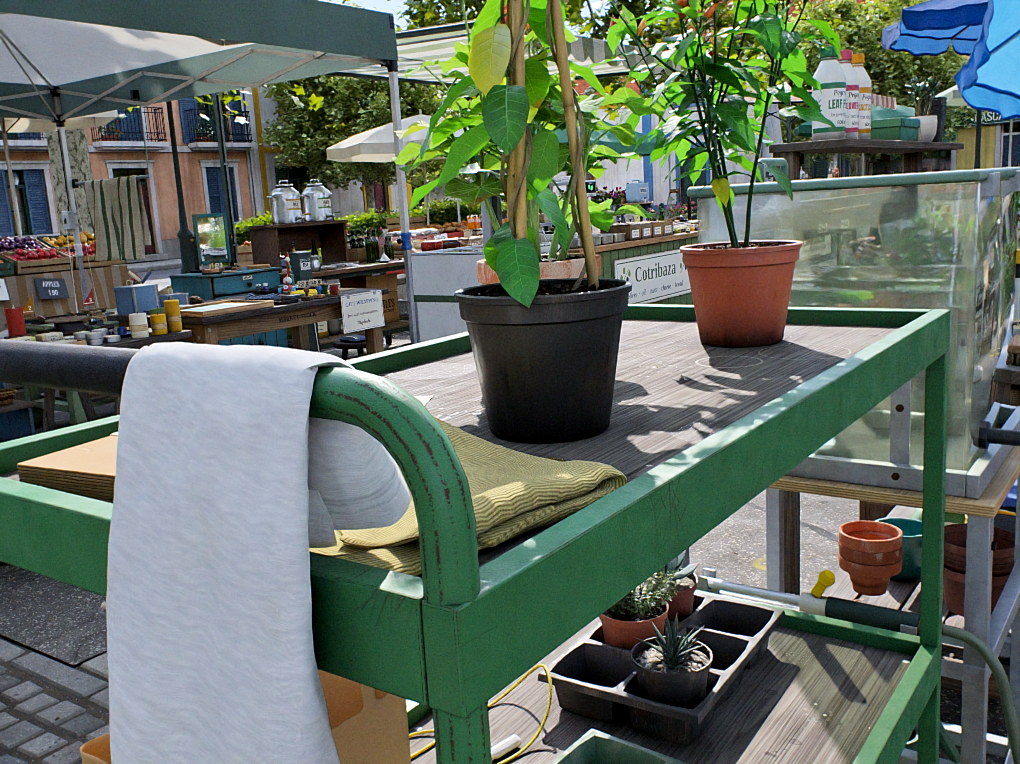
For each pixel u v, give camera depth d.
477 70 0.676
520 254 0.663
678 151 1.178
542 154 0.721
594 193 7.293
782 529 2.040
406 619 0.401
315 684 0.421
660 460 0.642
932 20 5.707
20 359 0.549
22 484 0.607
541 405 0.691
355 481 0.446
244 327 4.396
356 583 0.416
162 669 0.451
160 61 5.678
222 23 3.827
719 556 3.236
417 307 6.328
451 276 6.110
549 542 0.450
